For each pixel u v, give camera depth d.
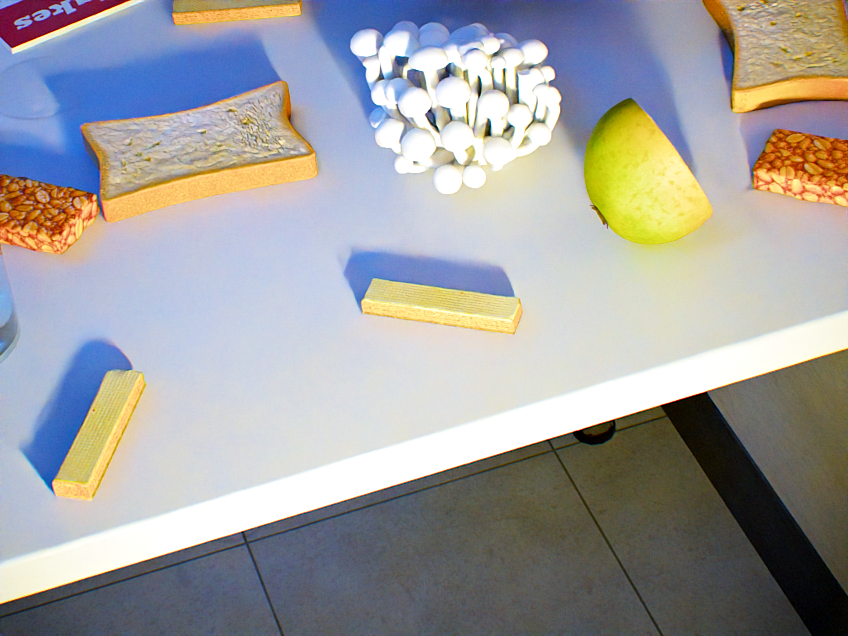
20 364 1.066
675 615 1.848
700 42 1.240
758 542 1.887
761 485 1.840
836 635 1.759
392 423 1.007
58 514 0.979
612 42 1.249
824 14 1.226
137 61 1.281
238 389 1.036
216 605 1.907
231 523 0.987
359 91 1.233
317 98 1.231
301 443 1.001
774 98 1.179
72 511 0.980
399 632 1.862
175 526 0.977
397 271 1.097
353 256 1.111
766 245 1.086
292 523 1.980
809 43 1.204
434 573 1.913
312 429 1.008
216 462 0.997
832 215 1.101
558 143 1.174
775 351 1.038
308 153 1.163
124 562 0.979
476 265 1.095
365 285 1.091
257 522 0.992
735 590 1.864
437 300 1.060
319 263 1.109
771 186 1.115
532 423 1.012
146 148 1.182
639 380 1.019
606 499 1.967
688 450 2.008
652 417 2.048
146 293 1.102
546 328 1.051
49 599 1.932
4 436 1.025
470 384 1.023
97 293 1.106
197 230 1.141
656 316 1.050
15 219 1.140
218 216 1.149
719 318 1.045
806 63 1.187
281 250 1.120
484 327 1.052
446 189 1.127
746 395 1.825
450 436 1.000
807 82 1.175
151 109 1.238
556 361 1.031
